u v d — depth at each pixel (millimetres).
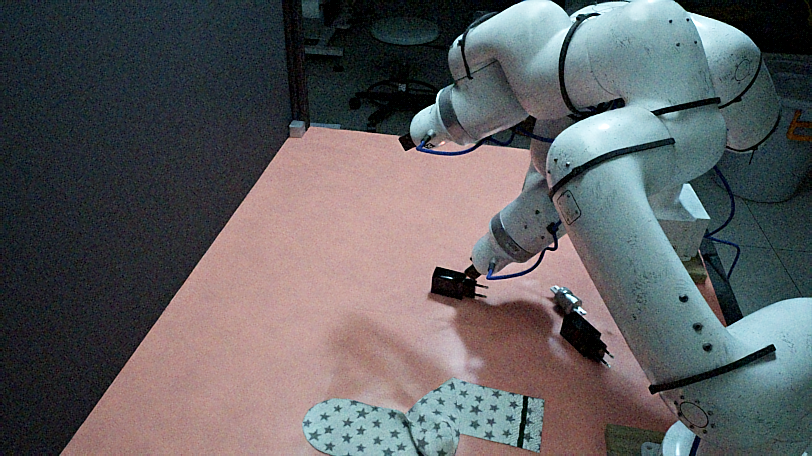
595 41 540
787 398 423
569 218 488
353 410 743
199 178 932
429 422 717
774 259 2509
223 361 803
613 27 523
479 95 708
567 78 579
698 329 424
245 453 694
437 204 1122
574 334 830
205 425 723
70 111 632
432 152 730
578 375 803
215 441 706
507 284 946
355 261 980
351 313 883
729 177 2871
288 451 698
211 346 823
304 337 842
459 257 997
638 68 513
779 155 2670
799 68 2792
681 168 503
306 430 719
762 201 2841
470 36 670
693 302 429
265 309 884
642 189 461
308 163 1229
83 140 658
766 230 2676
